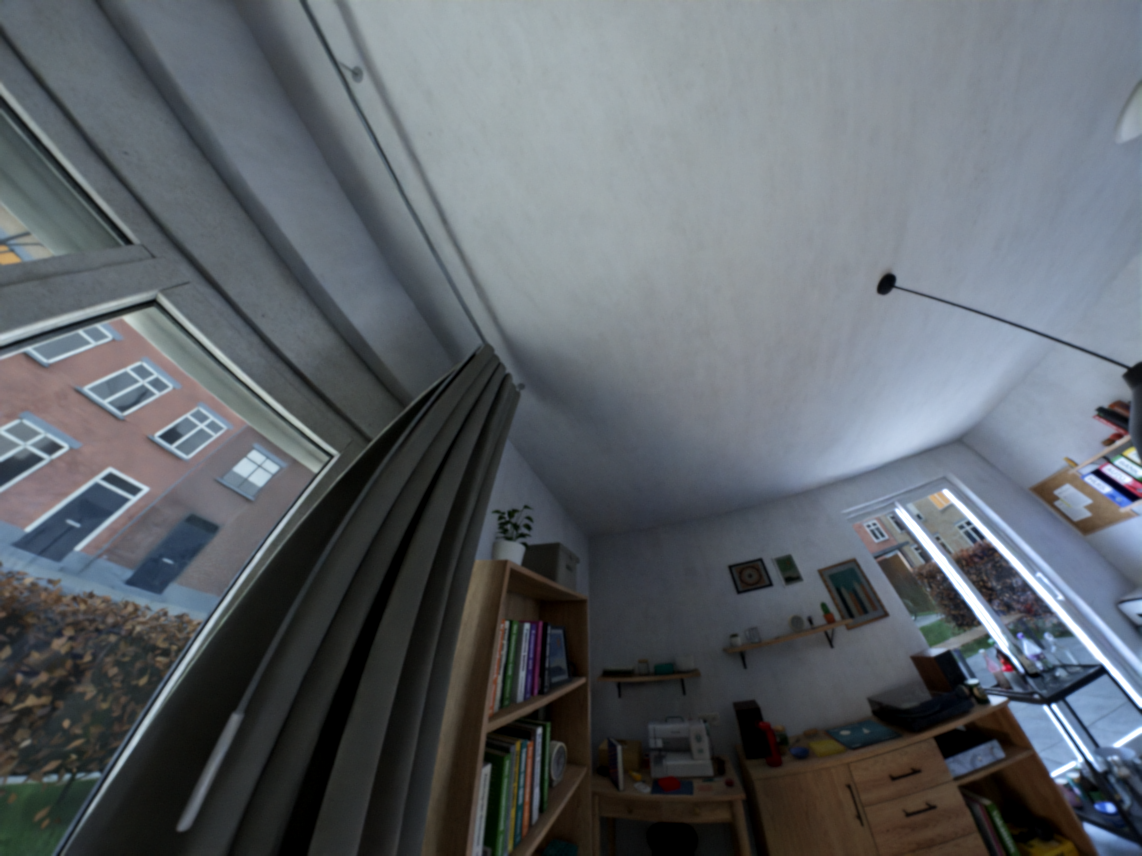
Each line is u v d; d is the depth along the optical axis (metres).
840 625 1.066
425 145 0.442
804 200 0.525
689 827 0.622
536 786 0.384
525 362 0.995
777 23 0.234
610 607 1.872
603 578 2.085
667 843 0.553
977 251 0.471
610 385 1.089
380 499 0.325
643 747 1.070
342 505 0.314
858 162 0.413
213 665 0.108
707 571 1.832
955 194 0.377
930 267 0.570
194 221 0.199
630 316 0.859
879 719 0.669
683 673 1.258
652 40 0.299
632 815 0.638
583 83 0.373
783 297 0.766
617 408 1.188
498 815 0.260
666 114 0.419
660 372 1.039
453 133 0.433
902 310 0.723
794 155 0.443
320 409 0.482
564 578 0.968
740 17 0.241
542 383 1.075
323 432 0.469
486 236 0.645
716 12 0.242
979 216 0.390
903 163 0.375
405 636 0.246
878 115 0.313
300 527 0.239
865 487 1.722
